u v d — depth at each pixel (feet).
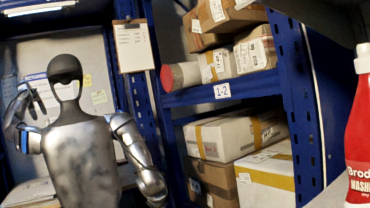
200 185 3.400
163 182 2.110
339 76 1.656
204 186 3.305
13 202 2.292
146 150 2.170
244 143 3.052
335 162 1.558
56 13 3.614
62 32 4.283
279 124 3.426
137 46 3.343
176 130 5.333
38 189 2.778
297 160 1.782
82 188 1.944
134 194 4.457
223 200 2.929
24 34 3.605
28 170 3.805
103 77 4.652
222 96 2.400
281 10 1.048
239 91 2.184
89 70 4.523
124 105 4.322
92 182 1.985
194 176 3.515
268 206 2.263
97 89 4.581
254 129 3.138
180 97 3.176
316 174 1.548
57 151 1.868
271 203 2.217
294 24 1.518
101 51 4.657
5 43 3.708
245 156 3.050
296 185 1.726
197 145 3.340
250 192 2.508
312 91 1.507
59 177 1.865
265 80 1.879
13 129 2.027
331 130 1.536
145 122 3.406
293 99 1.657
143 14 3.777
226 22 1.738
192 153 3.528
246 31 1.975
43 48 4.092
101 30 4.454
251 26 1.976
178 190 3.790
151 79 3.981
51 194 2.553
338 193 1.098
